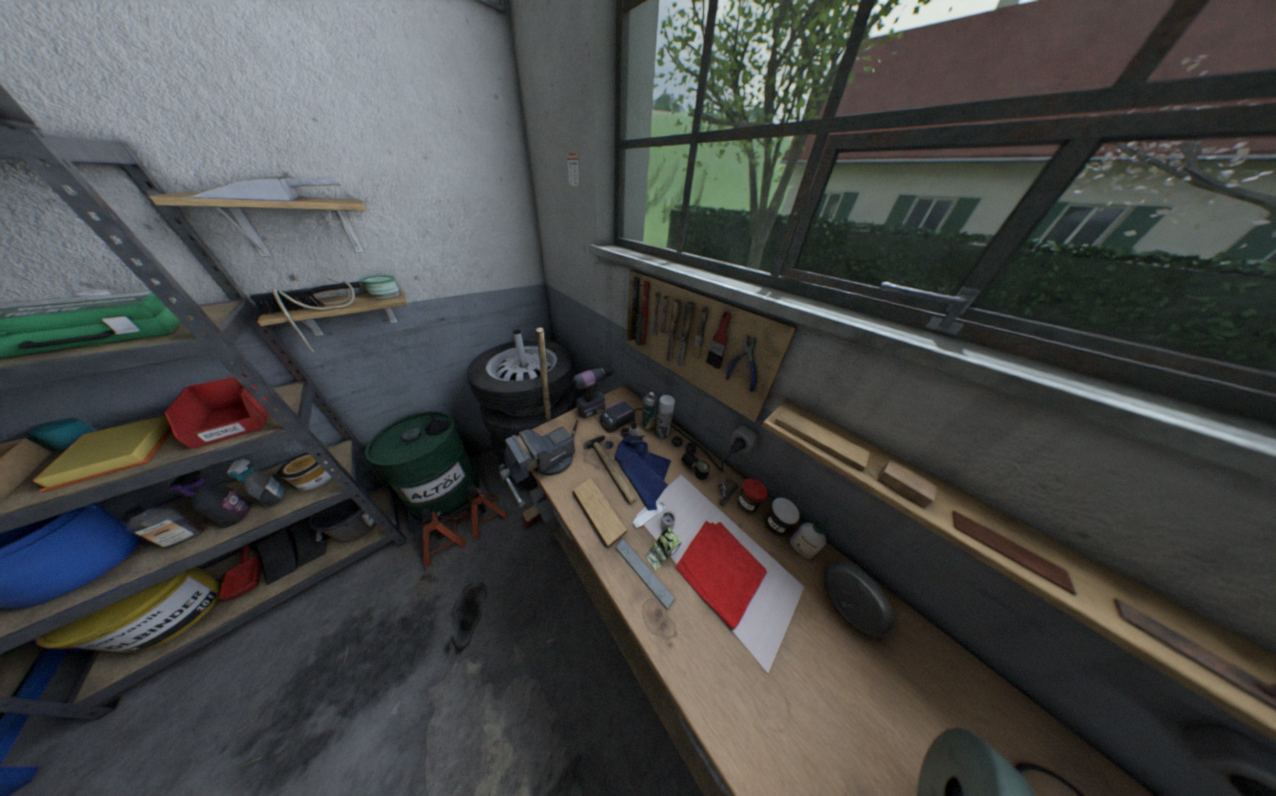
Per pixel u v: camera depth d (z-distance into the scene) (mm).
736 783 469
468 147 1243
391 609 1262
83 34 673
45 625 795
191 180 844
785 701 552
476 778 921
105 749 913
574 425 1147
